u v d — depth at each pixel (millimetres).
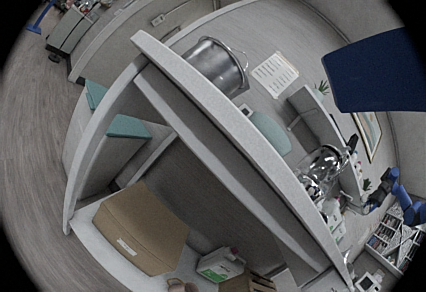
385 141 552
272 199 166
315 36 586
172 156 703
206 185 697
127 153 590
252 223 689
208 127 167
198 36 659
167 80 168
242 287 452
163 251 361
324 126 501
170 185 712
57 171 390
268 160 130
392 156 534
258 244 693
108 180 626
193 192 704
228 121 131
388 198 546
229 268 512
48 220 183
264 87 651
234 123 130
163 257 336
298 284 178
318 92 488
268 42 629
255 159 130
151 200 542
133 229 341
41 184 234
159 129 702
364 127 579
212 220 704
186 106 168
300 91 494
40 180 236
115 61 1266
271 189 165
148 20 1059
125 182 737
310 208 128
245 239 697
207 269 523
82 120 387
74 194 213
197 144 169
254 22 624
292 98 589
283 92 643
